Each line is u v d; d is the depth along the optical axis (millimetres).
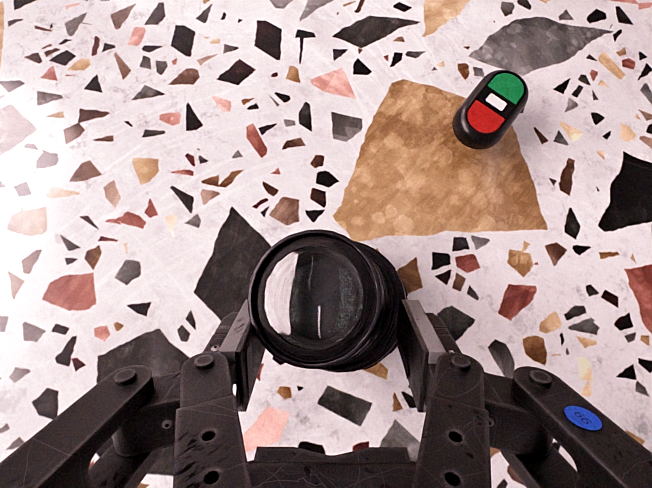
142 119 213
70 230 194
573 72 237
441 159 216
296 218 202
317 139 215
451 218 207
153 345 182
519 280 200
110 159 206
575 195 215
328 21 237
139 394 83
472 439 64
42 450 67
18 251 190
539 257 204
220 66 225
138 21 230
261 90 222
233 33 231
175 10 233
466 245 203
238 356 101
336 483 62
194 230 198
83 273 189
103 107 214
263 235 199
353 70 229
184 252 195
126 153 207
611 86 236
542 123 226
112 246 193
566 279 201
